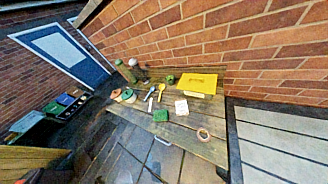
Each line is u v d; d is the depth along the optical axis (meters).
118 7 0.513
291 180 0.331
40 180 0.987
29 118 1.971
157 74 0.773
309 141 0.378
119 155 1.191
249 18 0.341
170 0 0.393
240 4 0.321
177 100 0.540
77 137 1.741
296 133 0.410
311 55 0.351
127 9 0.501
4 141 1.779
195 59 0.581
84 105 2.603
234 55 0.465
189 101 0.507
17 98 1.867
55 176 1.100
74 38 2.574
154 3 0.426
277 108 0.499
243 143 0.447
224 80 0.622
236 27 0.376
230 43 0.430
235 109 0.570
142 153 1.102
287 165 0.357
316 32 0.302
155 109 0.556
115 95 0.708
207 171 0.798
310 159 0.350
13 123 1.851
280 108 0.495
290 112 0.468
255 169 0.378
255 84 0.550
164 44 0.587
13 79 1.810
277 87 0.511
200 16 0.395
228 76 0.583
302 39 0.327
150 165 0.985
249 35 0.381
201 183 0.762
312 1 0.262
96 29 0.738
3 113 1.747
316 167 0.331
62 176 1.158
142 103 0.639
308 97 0.485
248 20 0.345
